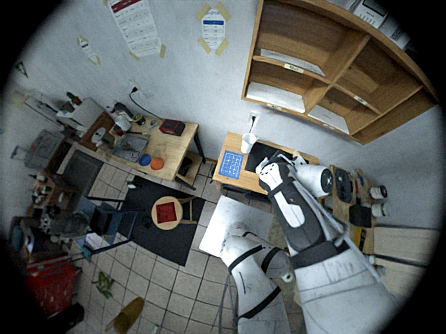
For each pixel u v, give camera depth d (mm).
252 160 652
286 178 195
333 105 336
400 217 329
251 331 96
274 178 239
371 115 220
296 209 147
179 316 755
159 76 466
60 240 380
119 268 924
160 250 1055
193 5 181
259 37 234
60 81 479
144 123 788
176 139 724
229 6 176
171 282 922
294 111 346
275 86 375
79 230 515
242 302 158
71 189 1125
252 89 361
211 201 1284
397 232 302
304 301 75
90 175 1374
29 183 970
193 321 737
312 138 572
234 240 303
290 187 187
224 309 810
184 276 958
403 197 341
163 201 840
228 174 620
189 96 567
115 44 293
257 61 309
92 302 655
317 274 81
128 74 462
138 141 720
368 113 231
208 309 808
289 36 203
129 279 886
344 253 77
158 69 427
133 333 573
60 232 402
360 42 95
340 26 120
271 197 210
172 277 946
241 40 266
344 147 515
